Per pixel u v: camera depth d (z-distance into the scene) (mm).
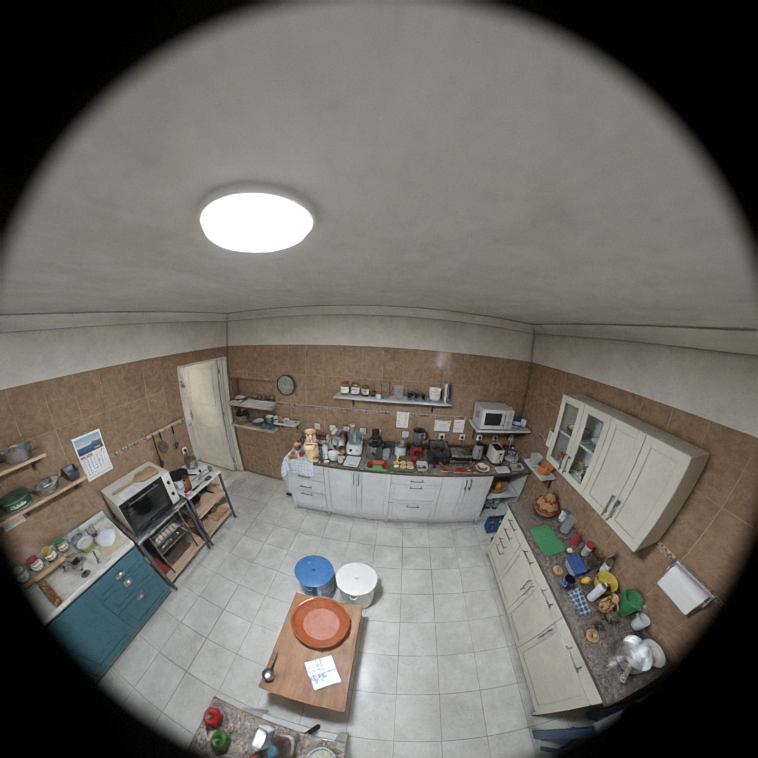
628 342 970
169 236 370
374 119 160
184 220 326
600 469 973
